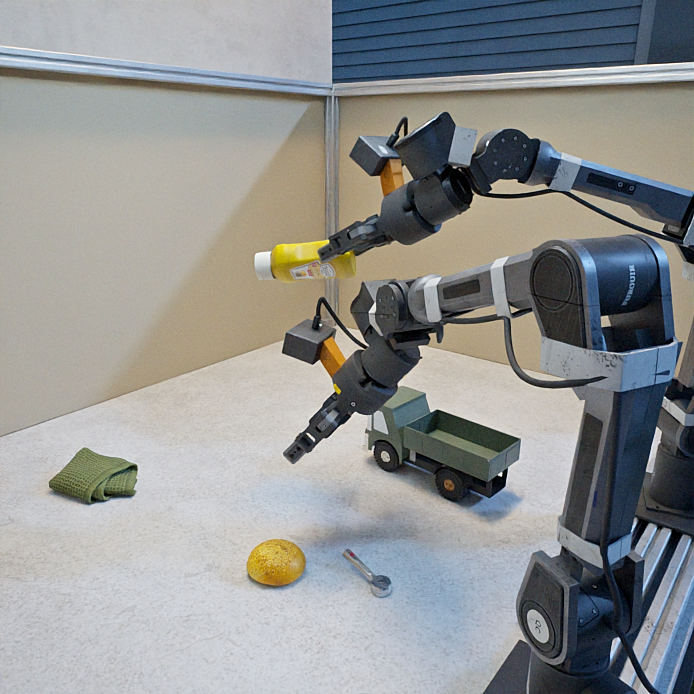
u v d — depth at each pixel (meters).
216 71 1.345
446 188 0.745
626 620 0.508
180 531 0.888
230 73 1.376
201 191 1.415
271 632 0.708
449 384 1.433
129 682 0.641
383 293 0.702
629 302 0.445
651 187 0.744
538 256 0.452
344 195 1.748
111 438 1.162
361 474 1.044
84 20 1.196
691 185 1.215
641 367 0.416
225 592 0.770
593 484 0.456
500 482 0.979
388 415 1.020
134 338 1.353
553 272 0.440
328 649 0.685
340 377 0.774
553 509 0.949
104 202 1.234
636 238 0.456
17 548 0.849
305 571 0.808
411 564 0.823
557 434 1.192
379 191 1.672
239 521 0.913
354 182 1.716
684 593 0.731
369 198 1.698
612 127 1.277
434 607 0.748
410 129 1.567
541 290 0.454
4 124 1.061
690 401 0.883
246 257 1.566
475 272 0.558
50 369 1.215
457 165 0.759
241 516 0.925
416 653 0.681
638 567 0.501
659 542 0.824
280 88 1.501
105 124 1.203
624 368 0.408
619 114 1.263
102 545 0.857
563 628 0.482
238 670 0.657
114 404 1.310
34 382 1.195
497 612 0.741
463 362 1.576
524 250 1.459
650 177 1.256
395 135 0.807
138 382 1.384
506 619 0.730
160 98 1.285
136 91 1.240
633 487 0.459
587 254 0.422
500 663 0.669
